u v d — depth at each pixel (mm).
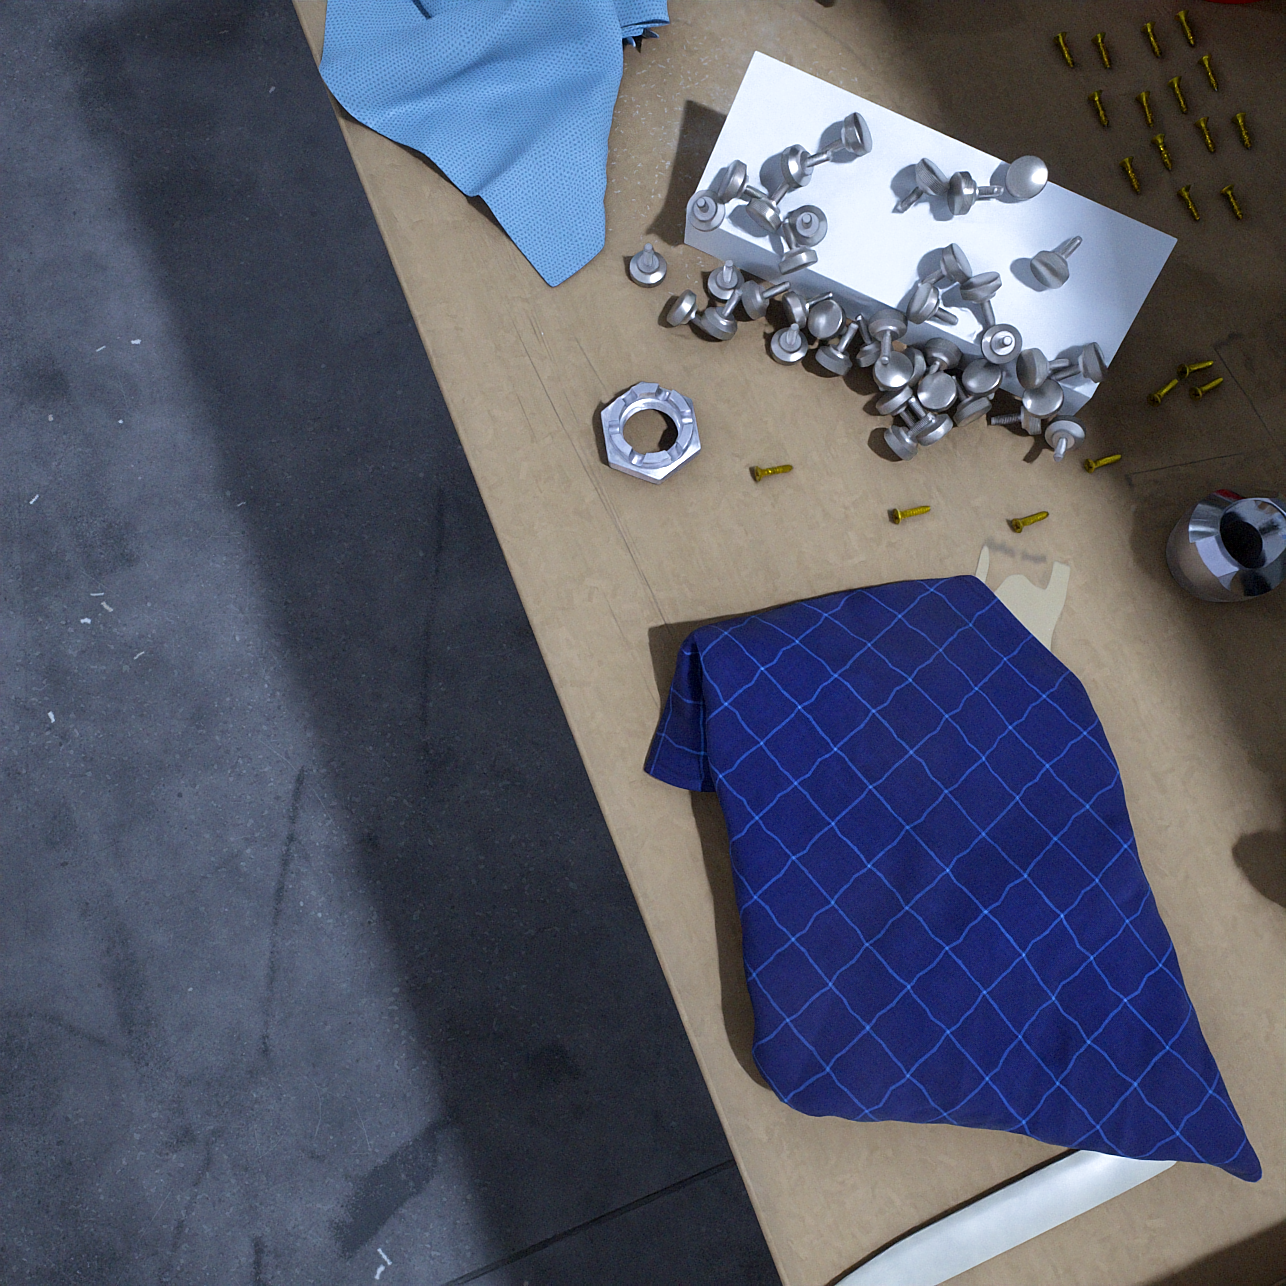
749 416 536
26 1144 1290
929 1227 464
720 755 473
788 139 512
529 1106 1316
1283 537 496
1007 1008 458
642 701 507
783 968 456
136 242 1515
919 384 522
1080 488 534
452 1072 1320
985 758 483
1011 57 580
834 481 531
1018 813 479
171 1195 1284
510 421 531
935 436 519
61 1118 1296
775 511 527
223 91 1565
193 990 1329
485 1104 1315
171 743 1385
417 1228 1286
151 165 1539
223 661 1407
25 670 1397
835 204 515
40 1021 1316
